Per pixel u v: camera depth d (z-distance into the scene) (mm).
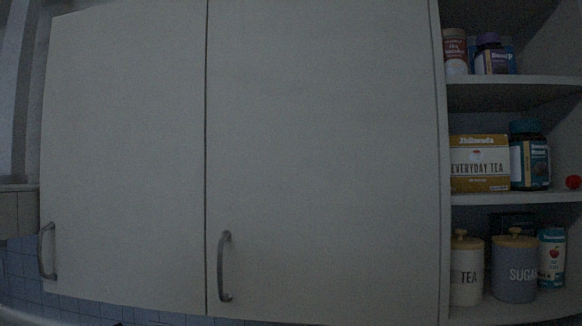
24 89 848
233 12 608
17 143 828
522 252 543
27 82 858
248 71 597
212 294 588
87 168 649
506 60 606
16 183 818
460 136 602
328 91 569
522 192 557
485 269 775
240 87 598
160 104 625
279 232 572
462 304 558
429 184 533
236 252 584
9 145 808
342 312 547
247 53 599
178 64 623
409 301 528
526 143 577
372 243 544
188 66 619
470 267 558
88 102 656
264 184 581
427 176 534
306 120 574
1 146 814
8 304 1055
